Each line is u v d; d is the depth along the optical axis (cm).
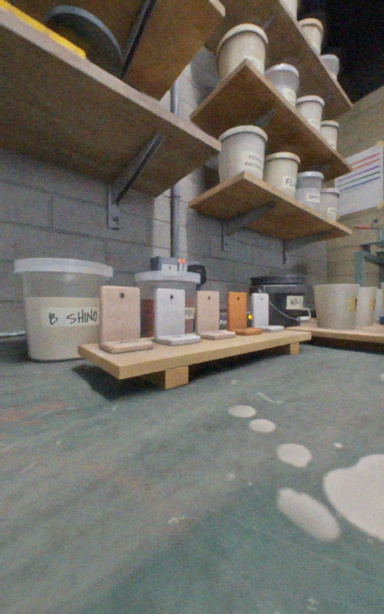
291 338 31.4
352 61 122.4
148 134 38.9
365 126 118.0
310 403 16.1
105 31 36.3
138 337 24.2
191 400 16.6
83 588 5.6
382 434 12.2
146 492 8.5
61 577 5.8
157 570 6.0
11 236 44.0
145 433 12.3
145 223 61.5
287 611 5.2
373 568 6.0
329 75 81.9
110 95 31.6
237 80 56.6
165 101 65.5
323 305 40.3
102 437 12.0
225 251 80.5
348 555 6.3
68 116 35.2
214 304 31.4
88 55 39.3
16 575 5.9
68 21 34.8
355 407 15.4
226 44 62.1
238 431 12.5
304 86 86.0
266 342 27.6
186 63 52.6
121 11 43.3
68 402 16.3
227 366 25.7
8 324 43.7
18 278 44.7
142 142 40.8
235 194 60.1
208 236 75.6
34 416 14.2
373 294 45.1
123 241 57.7
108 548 6.5
